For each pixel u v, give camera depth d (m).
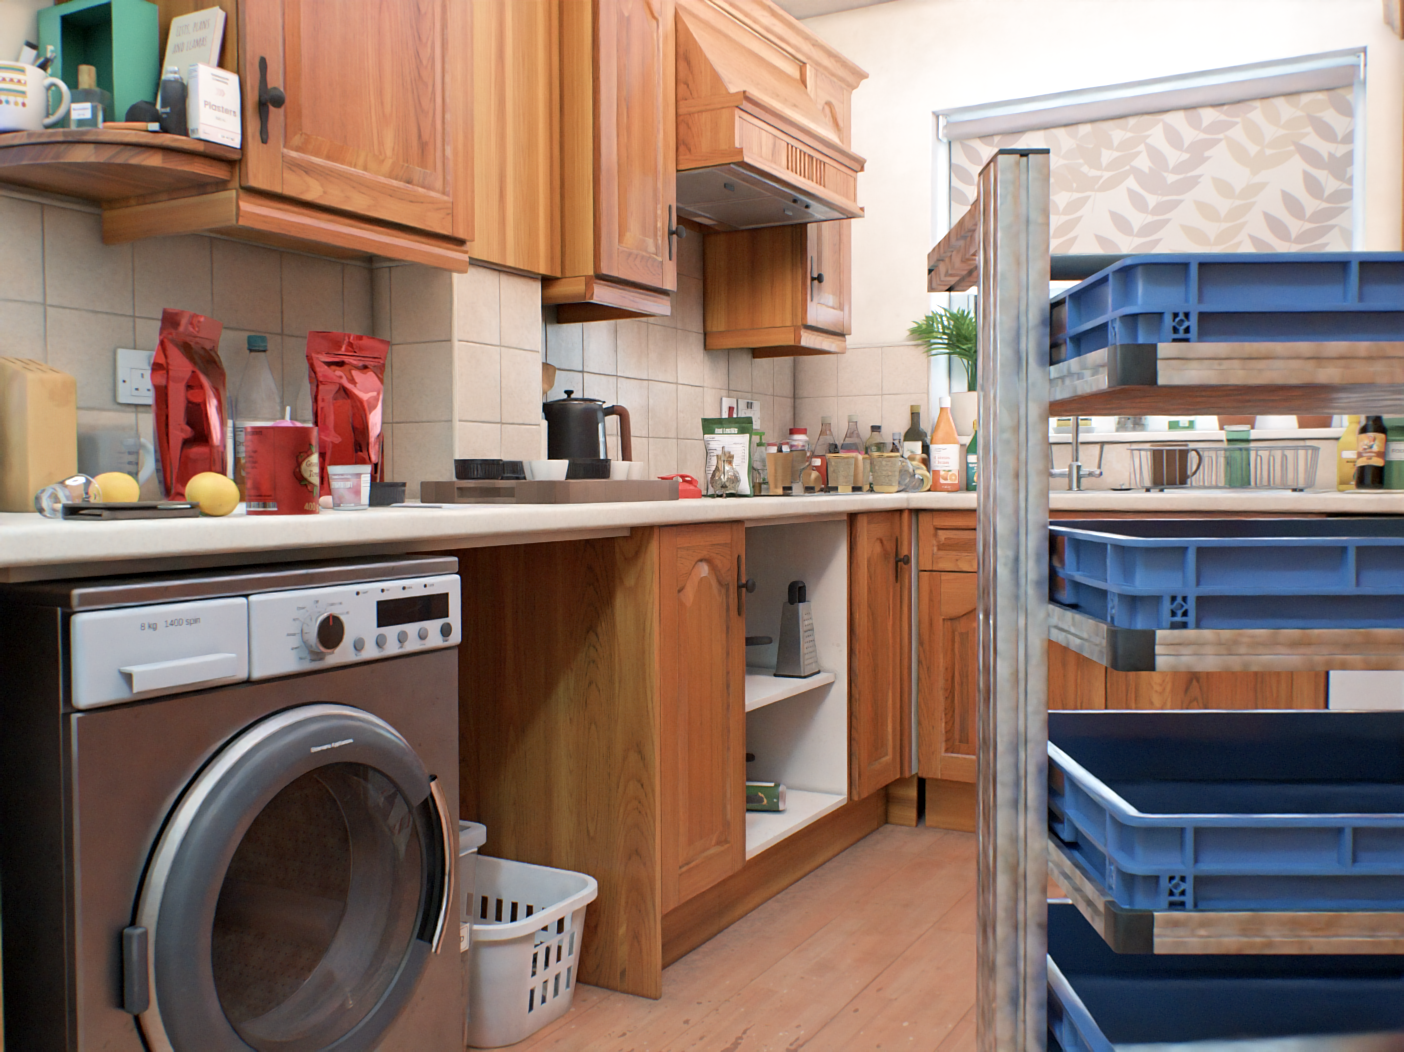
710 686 2.497
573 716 2.402
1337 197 3.513
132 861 1.350
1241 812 1.097
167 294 2.100
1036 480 0.991
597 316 2.988
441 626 1.761
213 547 1.434
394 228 2.123
